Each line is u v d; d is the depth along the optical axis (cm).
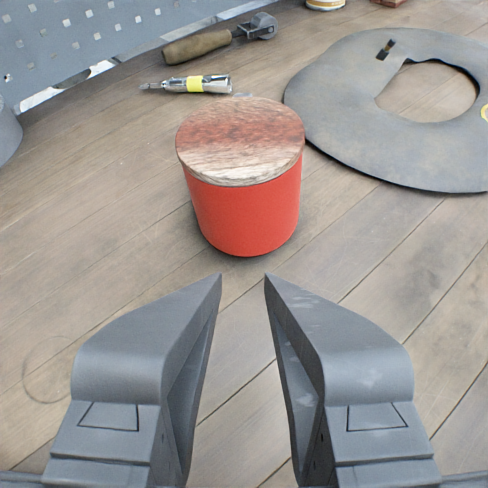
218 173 21.9
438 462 19.9
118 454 5.8
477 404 21.7
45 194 36.8
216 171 22.1
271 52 51.6
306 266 29.3
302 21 58.3
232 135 24.1
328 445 6.3
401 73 46.4
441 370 23.4
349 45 48.6
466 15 59.0
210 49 51.1
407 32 51.6
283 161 22.2
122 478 5.5
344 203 33.0
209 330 12.1
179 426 9.5
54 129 44.1
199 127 24.9
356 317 9.1
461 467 19.6
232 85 46.5
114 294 29.0
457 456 20.0
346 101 40.4
